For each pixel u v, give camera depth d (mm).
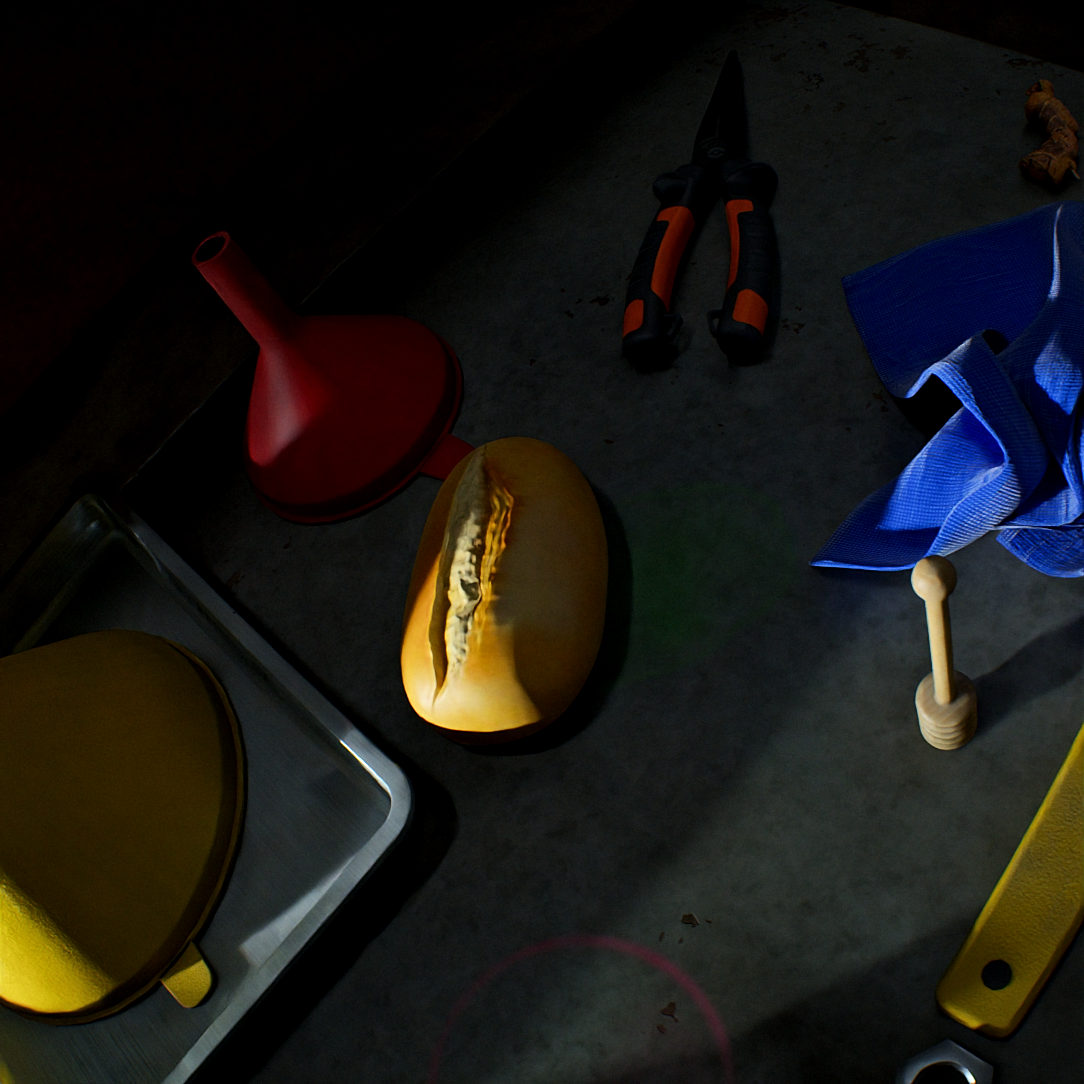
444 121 2125
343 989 388
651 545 441
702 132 539
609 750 401
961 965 302
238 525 538
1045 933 296
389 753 436
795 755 373
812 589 404
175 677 464
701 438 459
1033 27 1665
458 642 384
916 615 382
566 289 537
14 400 499
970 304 440
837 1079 310
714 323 489
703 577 424
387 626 469
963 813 339
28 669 428
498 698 380
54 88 434
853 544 397
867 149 513
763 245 476
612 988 353
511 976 369
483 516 403
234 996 399
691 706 398
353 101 2125
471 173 620
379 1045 371
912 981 317
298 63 512
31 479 2040
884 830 347
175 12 454
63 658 448
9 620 543
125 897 401
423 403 504
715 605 416
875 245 478
